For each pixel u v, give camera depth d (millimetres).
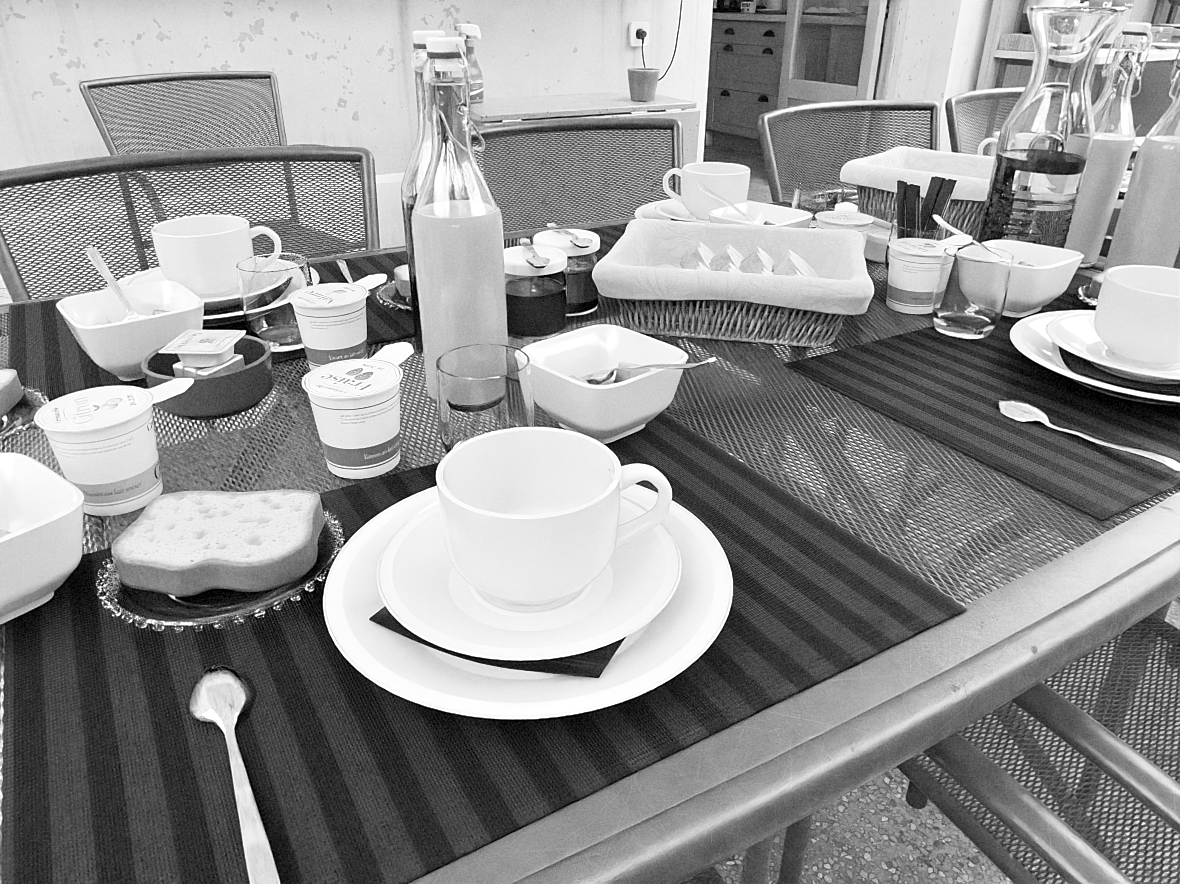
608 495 409
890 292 908
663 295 796
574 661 411
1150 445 639
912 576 494
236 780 360
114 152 2238
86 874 325
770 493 575
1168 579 504
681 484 585
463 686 391
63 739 383
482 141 615
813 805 375
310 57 2635
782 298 772
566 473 476
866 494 579
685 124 2857
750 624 456
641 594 435
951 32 4106
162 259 849
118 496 542
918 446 640
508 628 426
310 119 2705
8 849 334
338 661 429
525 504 486
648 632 436
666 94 3367
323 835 341
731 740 387
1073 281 1011
